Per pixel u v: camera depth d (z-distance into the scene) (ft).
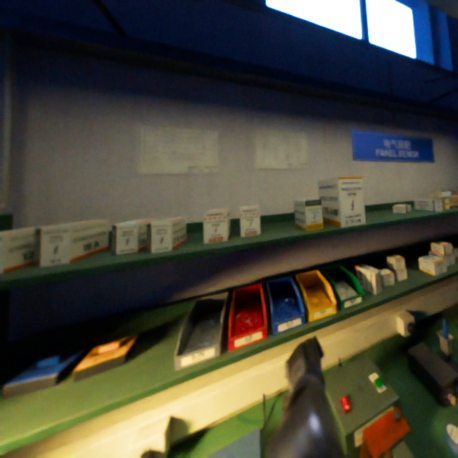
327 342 2.401
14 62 1.613
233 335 1.515
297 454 0.533
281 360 2.179
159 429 1.605
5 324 1.471
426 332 3.016
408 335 2.749
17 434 0.970
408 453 1.531
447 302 3.380
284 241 1.590
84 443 1.522
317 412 0.609
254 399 1.997
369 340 2.642
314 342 1.106
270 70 2.443
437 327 3.109
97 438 1.550
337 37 3.186
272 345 1.486
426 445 1.706
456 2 1.576
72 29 1.706
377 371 1.878
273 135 2.622
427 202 2.669
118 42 1.832
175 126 2.159
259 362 2.149
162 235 1.352
